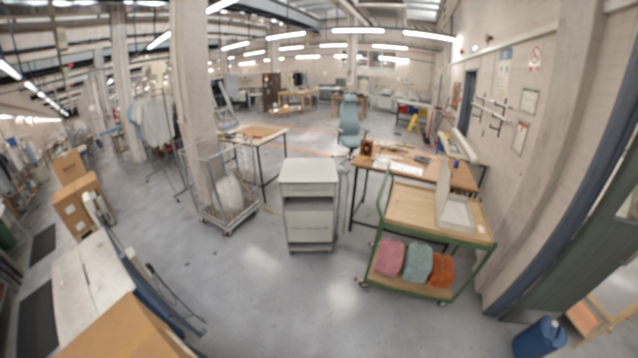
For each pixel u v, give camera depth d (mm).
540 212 845
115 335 295
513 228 1088
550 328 593
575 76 468
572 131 566
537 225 861
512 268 1017
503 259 1112
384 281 1490
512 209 1168
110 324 316
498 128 1760
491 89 1942
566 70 530
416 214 1240
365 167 1789
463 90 3395
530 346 626
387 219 1188
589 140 456
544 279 721
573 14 360
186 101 1885
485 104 2191
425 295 1330
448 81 4822
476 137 2532
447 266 1415
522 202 1037
